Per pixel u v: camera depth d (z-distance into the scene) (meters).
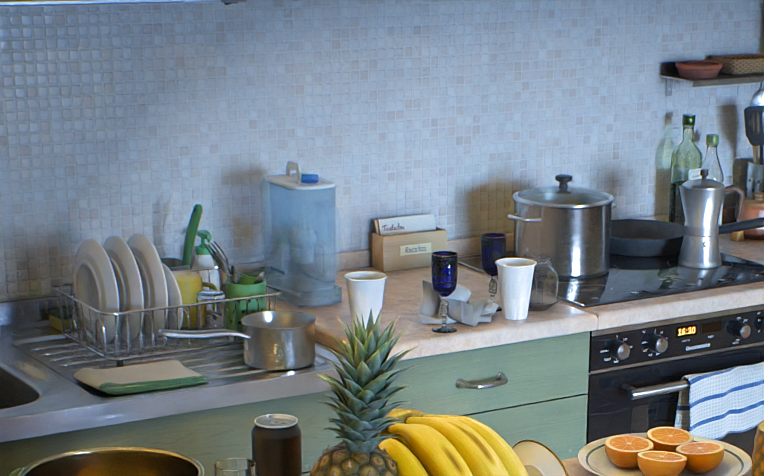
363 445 2.421
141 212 3.889
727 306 4.055
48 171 3.754
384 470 2.425
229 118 3.943
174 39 3.830
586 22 4.393
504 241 3.823
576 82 4.423
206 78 3.892
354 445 2.424
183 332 3.473
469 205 4.344
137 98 3.818
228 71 3.914
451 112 4.248
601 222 4.122
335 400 2.408
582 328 3.844
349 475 2.408
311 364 3.603
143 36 3.791
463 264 4.250
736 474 2.851
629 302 3.960
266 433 2.524
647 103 4.558
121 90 3.794
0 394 3.543
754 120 4.601
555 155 4.444
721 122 4.708
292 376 3.483
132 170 3.853
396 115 4.170
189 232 3.823
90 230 3.837
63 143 3.757
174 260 3.922
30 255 3.779
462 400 3.748
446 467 2.477
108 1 3.434
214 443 3.454
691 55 4.595
